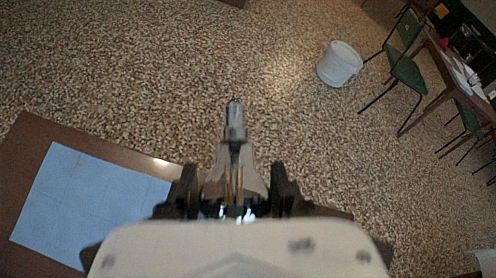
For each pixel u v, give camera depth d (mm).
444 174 2199
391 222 1650
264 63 1972
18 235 344
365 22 3246
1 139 1020
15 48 1284
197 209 165
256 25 2207
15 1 1464
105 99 1372
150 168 507
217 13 2114
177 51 1734
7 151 399
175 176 518
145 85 1511
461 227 1941
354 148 1861
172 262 79
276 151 1602
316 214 125
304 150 1683
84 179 446
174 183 158
